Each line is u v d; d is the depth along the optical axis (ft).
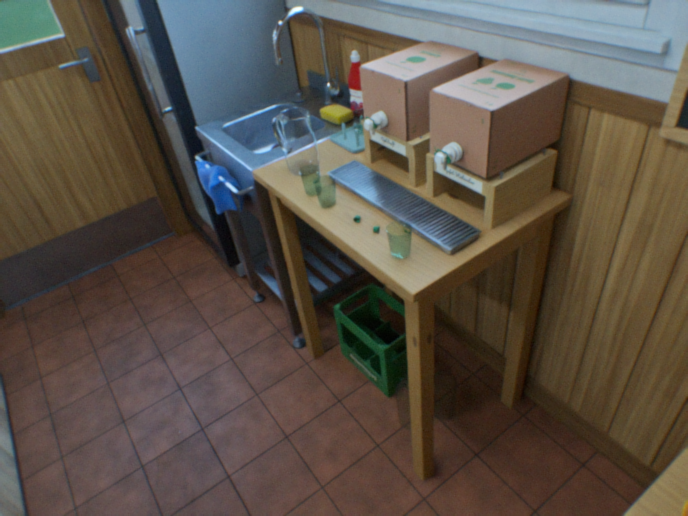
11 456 5.851
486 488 5.289
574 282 4.646
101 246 9.032
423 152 4.364
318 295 6.946
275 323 7.542
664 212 3.626
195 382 6.853
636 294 4.142
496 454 5.562
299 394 6.496
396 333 6.695
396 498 5.320
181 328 7.700
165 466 5.931
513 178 3.770
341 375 6.650
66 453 6.230
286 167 5.126
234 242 7.947
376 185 4.520
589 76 3.632
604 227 4.106
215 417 6.377
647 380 4.454
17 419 6.728
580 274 4.543
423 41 4.846
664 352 4.171
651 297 4.036
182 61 6.172
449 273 3.623
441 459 5.593
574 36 3.488
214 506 5.488
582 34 3.435
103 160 8.358
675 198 3.514
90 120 7.956
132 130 8.381
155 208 9.291
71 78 7.534
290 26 6.802
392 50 5.291
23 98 7.301
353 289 7.916
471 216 4.099
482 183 3.778
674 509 2.678
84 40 7.402
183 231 9.616
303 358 6.952
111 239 9.079
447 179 4.366
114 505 5.634
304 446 5.916
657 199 3.626
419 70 4.093
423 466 5.217
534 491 5.207
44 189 8.040
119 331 7.813
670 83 3.207
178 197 9.091
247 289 8.221
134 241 9.358
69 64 7.266
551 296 5.005
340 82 6.266
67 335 7.884
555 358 5.356
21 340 7.921
